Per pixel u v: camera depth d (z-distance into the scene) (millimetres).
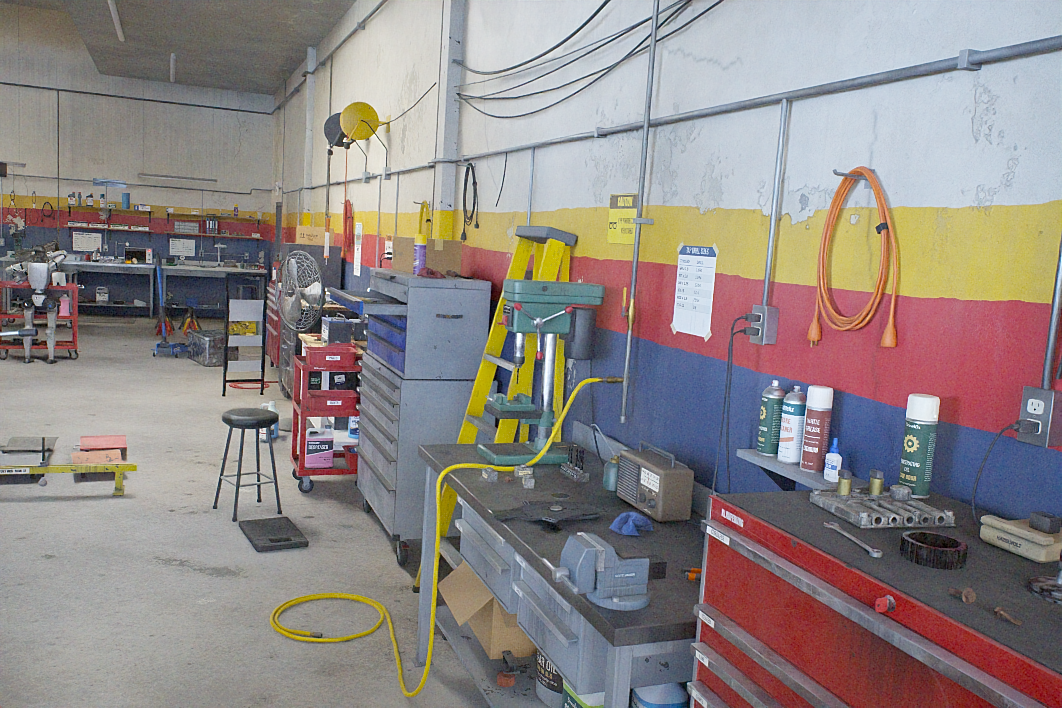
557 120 4303
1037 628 1340
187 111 15839
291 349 8626
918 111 2227
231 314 9118
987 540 1715
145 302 16005
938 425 2150
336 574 4701
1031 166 1936
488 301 4844
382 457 5094
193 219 16101
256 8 9733
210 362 10942
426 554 3731
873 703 1494
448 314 4775
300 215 12789
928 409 2005
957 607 1398
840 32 2491
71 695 3392
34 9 14854
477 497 3044
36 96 15020
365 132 7564
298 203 12730
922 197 2209
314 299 7705
